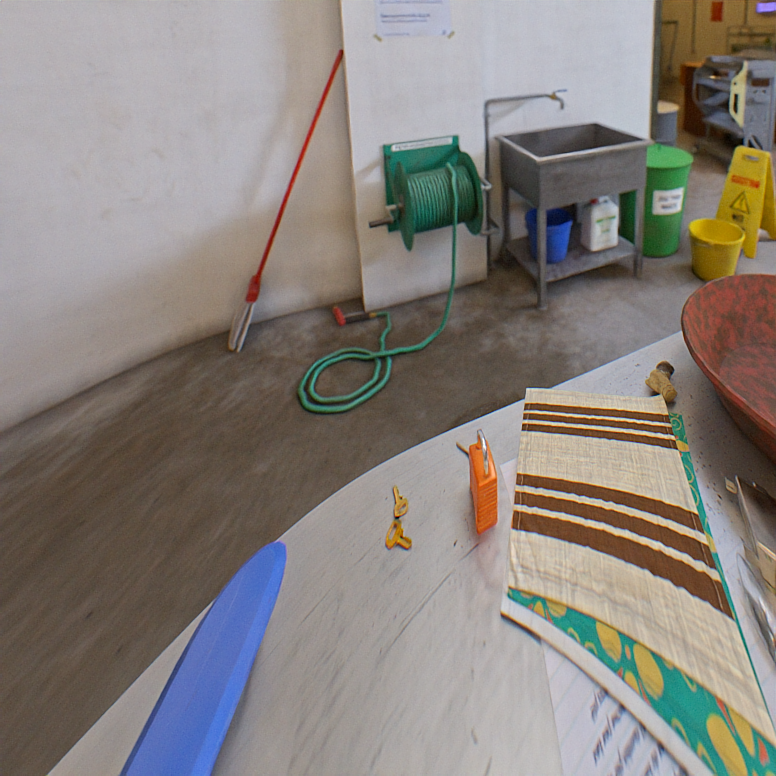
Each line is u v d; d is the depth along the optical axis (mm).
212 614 496
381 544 540
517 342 1938
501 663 481
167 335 1922
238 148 1939
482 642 488
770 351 797
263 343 1925
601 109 2816
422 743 465
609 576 511
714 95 4516
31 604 1390
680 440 633
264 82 1952
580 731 464
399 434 1492
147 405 1724
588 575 511
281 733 484
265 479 1414
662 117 3252
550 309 2163
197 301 1946
